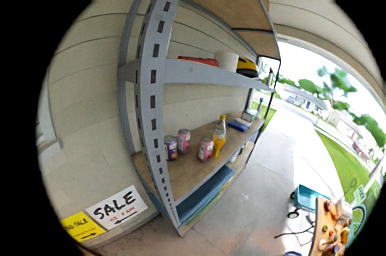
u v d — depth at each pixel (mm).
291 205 1180
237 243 757
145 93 131
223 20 500
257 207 1195
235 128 939
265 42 707
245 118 1138
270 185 1552
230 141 764
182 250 621
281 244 658
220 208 1157
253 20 412
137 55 108
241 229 917
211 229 900
